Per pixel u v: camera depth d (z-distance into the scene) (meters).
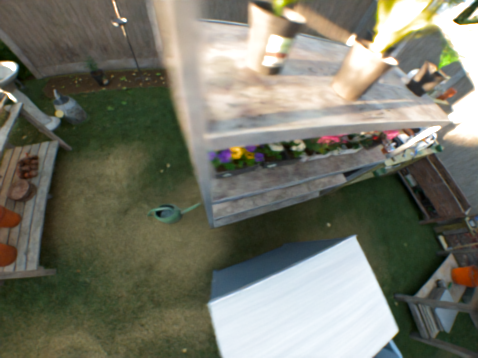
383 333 0.558
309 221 1.705
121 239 1.259
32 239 0.955
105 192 1.400
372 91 0.483
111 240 1.247
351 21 2.499
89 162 1.492
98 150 1.568
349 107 0.390
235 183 0.642
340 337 0.530
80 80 1.968
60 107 1.431
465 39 1.394
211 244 1.402
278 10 0.281
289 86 0.370
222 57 0.371
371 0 2.190
